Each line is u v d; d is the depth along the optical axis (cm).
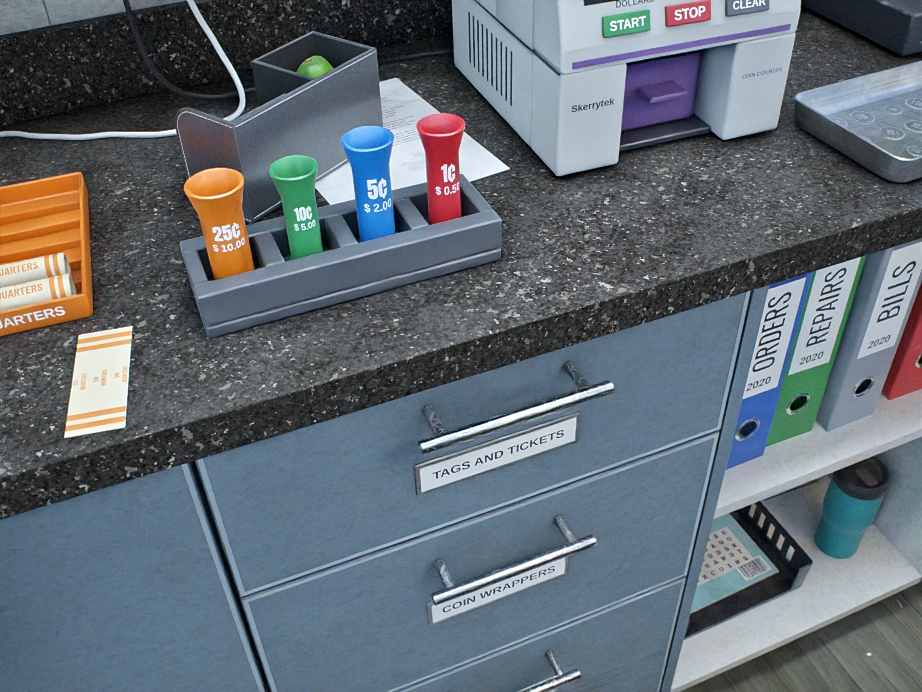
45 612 71.4
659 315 74.1
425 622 93.3
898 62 102.0
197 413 62.3
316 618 85.7
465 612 95.1
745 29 80.6
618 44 77.0
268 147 77.6
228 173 66.4
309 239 69.6
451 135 68.2
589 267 73.7
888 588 140.2
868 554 145.2
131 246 77.9
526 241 76.7
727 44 81.4
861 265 97.3
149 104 98.8
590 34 75.8
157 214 81.7
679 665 131.7
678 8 77.1
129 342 68.0
